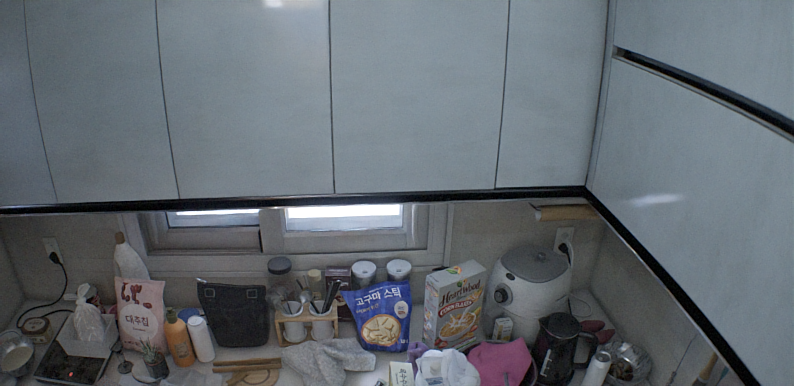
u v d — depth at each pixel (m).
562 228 1.696
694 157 0.765
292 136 1.110
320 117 1.096
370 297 1.582
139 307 1.421
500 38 1.046
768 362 0.537
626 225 1.032
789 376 0.482
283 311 1.536
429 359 1.218
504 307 1.519
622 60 0.999
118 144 1.068
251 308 1.503
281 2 0.967
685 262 0.799
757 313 0.581
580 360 1.481
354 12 0.994
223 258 1.631
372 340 1.533
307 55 1.028
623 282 1.573
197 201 1.204
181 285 1.668
